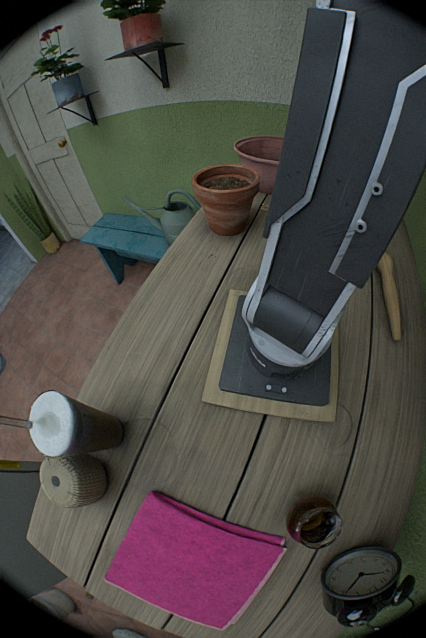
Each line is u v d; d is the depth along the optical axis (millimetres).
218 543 176
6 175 1027
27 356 1213
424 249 387
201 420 269
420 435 228
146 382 295
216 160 773
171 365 307
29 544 226
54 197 1363
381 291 360
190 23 286
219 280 381
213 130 659
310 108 66
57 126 763
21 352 1228
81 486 166
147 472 232
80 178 1111
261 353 225
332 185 88
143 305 360
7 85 403
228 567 156
